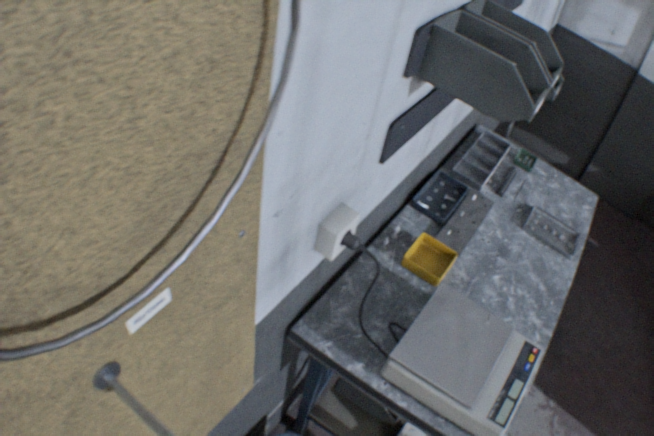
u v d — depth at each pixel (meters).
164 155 0.423
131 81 0.339
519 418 1.898
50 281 0.364
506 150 1.733
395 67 0.840
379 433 1.495
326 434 1.751
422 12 0.804
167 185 0.450
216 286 0.657
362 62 0.717
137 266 0.472
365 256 1.306
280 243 0.828
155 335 0.575
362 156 0.945
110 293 0.452
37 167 0.298
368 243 1.375
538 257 1.412
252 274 0.743
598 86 2.788
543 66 0.907
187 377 0.731
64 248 0.363
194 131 0.443
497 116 0.868
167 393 0.694
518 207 1.561
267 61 0.481
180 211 0.492
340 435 1.471
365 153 0.950
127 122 0.360
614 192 3.049
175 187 0.463
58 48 0.262
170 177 0.448
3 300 0.318
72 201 0.347
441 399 0.962
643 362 2.182
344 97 0.732
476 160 1.695
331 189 0.898
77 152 0.327
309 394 1.403
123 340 0.514
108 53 0.304
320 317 1.150
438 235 1.383
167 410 0.728
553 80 0.950
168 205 0.468
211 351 0.762
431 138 1.356
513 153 1.782
